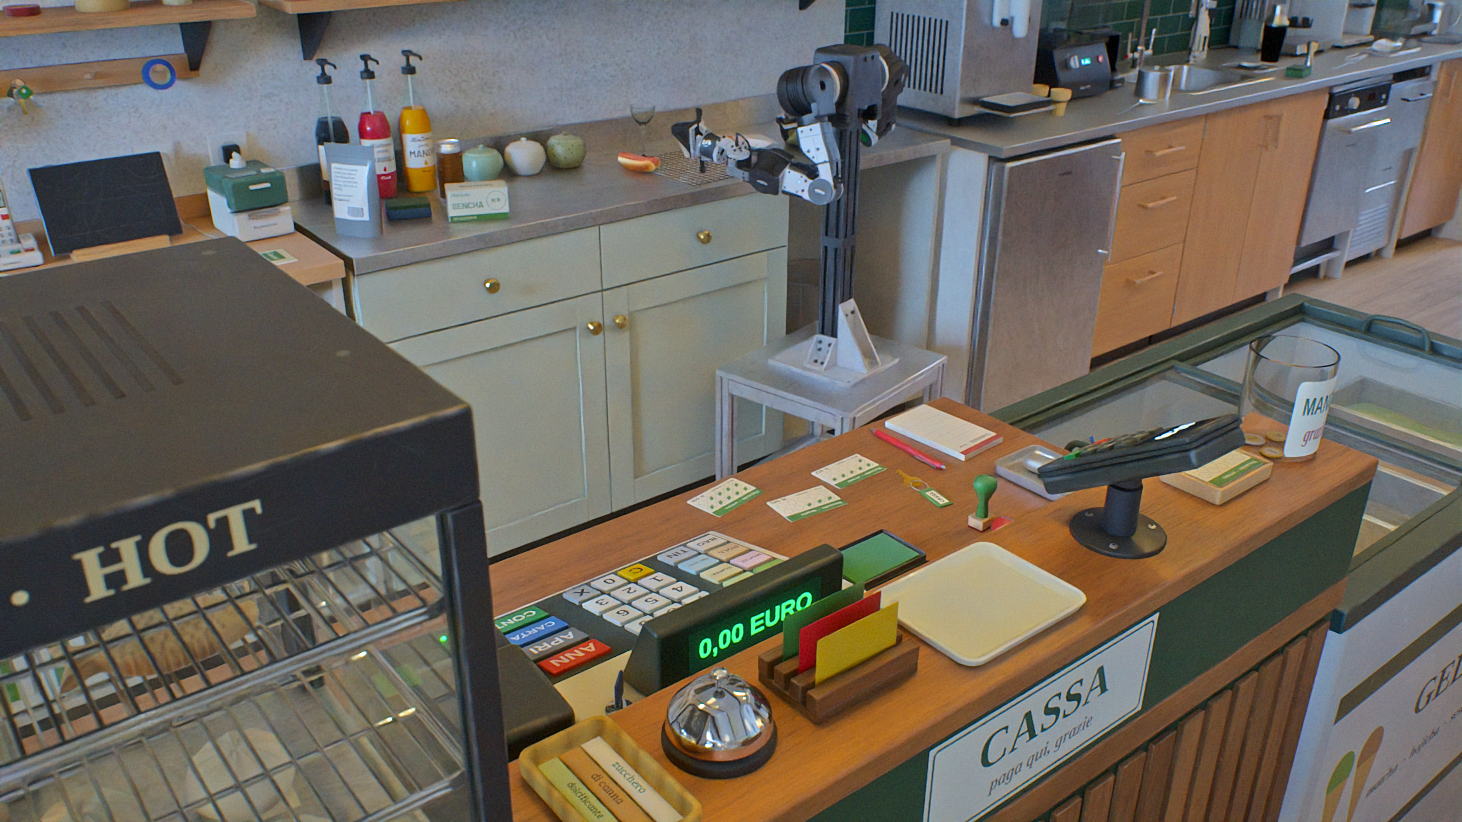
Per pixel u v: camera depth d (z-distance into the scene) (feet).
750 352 10.227
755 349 10.688
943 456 5.357
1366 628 4.844
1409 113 16.268
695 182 9.790
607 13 10.410
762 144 10.583
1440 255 17.717
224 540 1.774
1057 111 12.194
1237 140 13.709
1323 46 15.805
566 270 9.125
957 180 11.495
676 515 4.880
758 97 11.689
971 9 11.196
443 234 8.492
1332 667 4.789
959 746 3.140
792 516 4.865
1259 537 3.872
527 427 9.431
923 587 3.514
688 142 9.171
